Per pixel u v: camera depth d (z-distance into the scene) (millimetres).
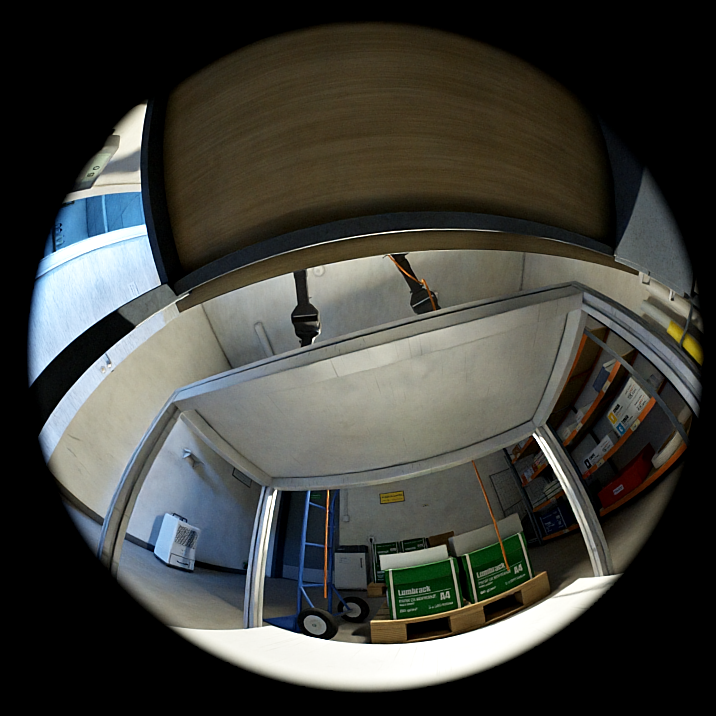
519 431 476
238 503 1873
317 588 1319
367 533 2187
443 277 2046
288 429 418
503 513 1916
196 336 1896
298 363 284
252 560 321
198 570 649
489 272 2003
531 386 395
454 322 258
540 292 260
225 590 503
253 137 172
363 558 1656
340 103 154
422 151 212
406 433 443
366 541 2079
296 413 387
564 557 380
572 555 329
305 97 137
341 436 436
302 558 646
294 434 429
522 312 244
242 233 272
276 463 517
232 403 369
